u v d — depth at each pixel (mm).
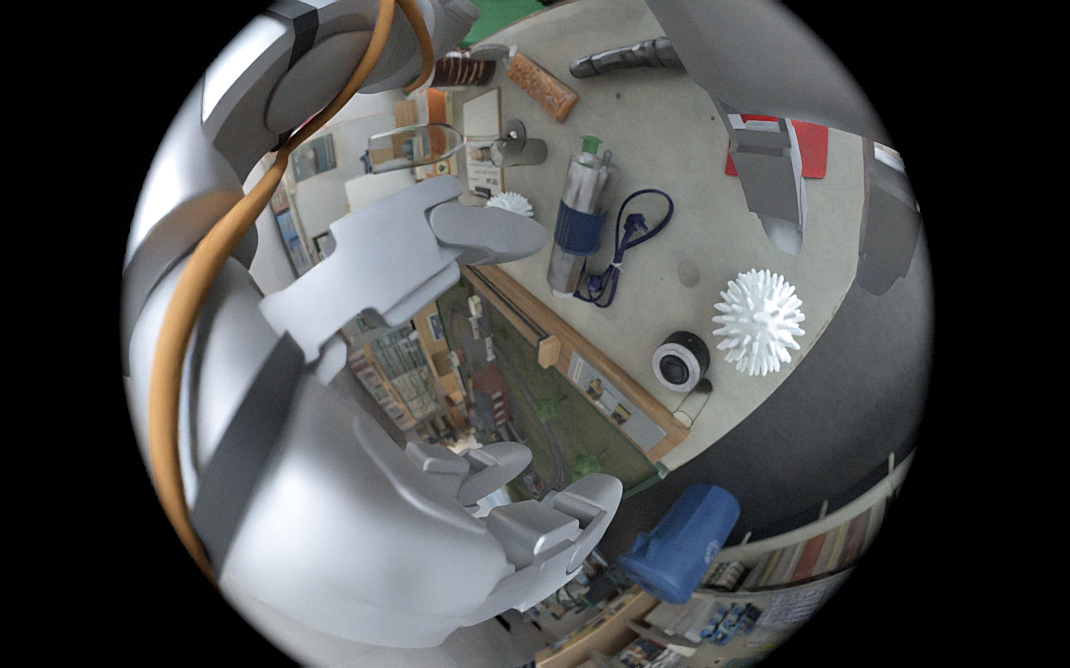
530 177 336
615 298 304
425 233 53
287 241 2376
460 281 787
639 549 961
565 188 223
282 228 2059
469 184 490
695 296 211
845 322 366
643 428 314
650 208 214
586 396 416
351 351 4096
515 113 292
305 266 2647
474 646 1026
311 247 2703
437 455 93
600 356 358
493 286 553
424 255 53
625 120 183
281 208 1954
